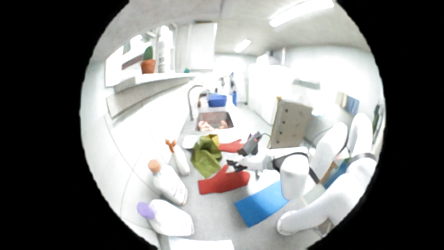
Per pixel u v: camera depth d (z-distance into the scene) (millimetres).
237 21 1109
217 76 3948
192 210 216
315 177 155
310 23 580
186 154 514
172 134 314
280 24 968
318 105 1517
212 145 497
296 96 2188
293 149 240
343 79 777
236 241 101
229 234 134
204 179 369
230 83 4095
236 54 3708
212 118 1197
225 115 1218
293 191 143
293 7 421
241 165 338
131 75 266
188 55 961
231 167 454
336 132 173
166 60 312
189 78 1161
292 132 1142
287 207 213
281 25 991
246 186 348
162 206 100
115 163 82
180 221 108
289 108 1076
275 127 1462
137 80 139
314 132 1642
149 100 323
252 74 3443
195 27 852
